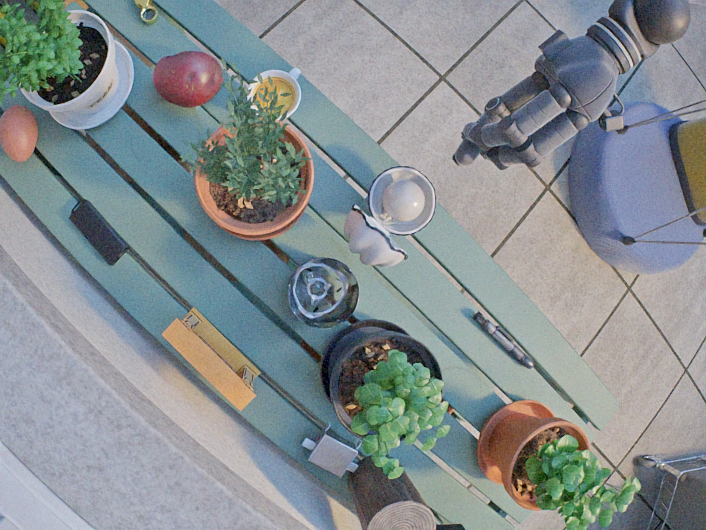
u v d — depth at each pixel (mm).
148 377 558
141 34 617
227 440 589
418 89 1392
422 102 1395
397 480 586
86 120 610
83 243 620
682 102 1510
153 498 375
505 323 689
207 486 380
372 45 1372
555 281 1462
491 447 674
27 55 415
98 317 578
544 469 522
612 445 1517
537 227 1448
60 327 379
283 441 660
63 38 411
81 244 620
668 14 369
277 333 654
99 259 623
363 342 545
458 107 1407
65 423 365
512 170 1433
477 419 690
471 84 1410
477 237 1427
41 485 362
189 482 378
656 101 1494
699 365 1556
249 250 646
